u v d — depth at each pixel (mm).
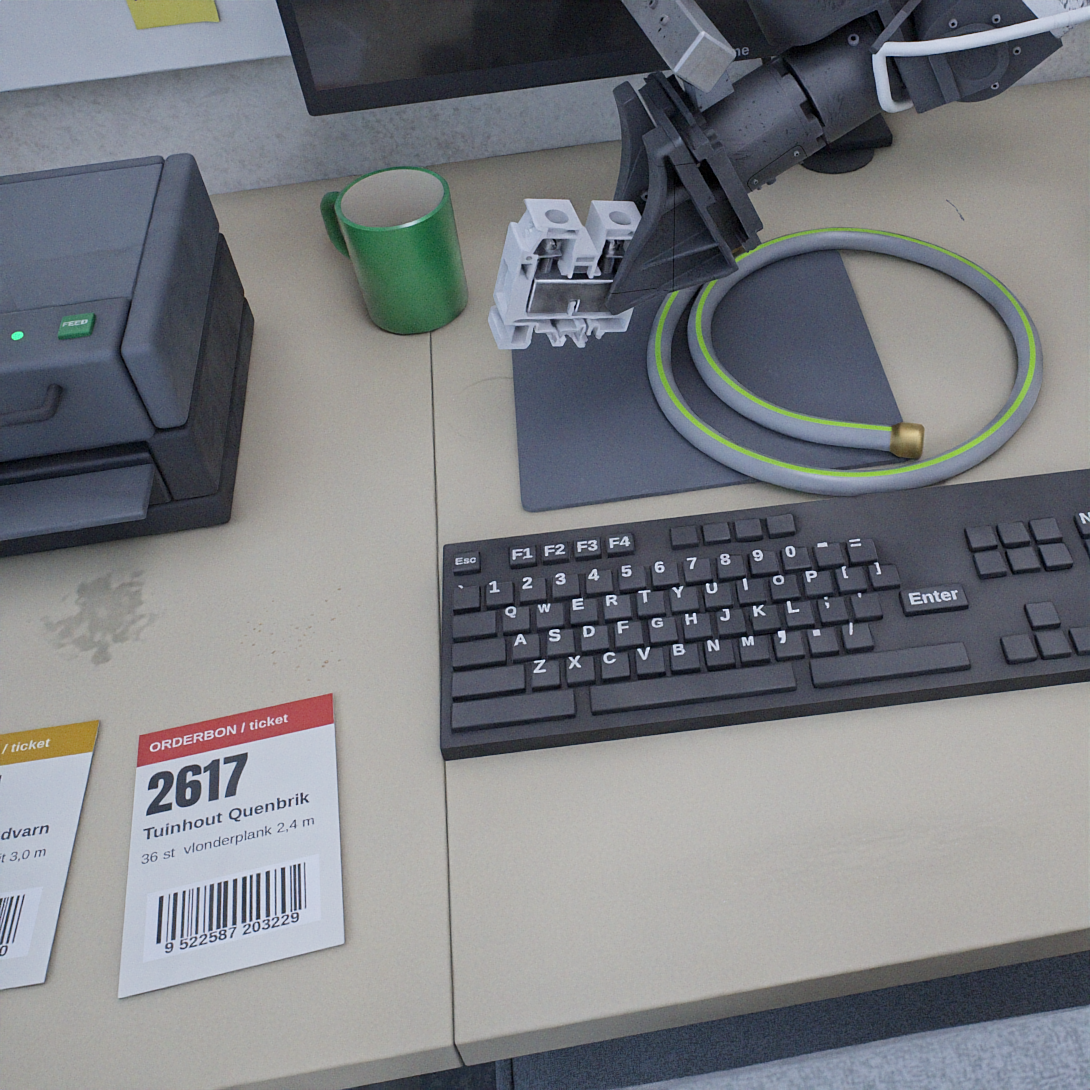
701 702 691
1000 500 773
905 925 611
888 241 971
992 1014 842
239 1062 583
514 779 679
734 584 742
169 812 674
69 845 664
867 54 703
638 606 729
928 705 697
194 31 957
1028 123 1107
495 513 816
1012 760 670
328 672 735
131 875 650
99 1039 594
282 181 1108
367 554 798
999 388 872
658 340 896
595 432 858
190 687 733
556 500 815
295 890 639
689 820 656
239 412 877
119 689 735
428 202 948
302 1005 600
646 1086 434
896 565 745
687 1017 604
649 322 937
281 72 1042
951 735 683
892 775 668
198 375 799
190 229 826
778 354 904
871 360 893
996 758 672
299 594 778
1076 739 677
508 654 718
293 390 913
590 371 902
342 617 763
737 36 860
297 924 626
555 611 730
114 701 730
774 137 712
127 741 710
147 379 730
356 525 816
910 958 600
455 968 609
